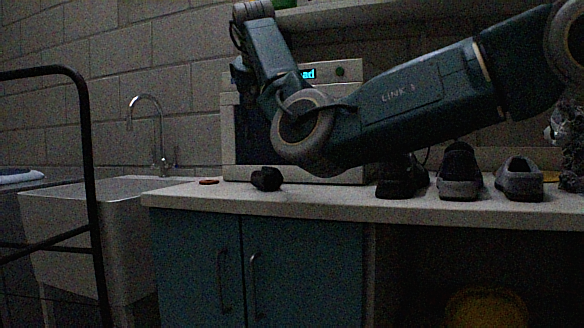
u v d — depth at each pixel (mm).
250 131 859
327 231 811
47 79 2078
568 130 777
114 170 1912
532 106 359
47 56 2061
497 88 372
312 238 826
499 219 659
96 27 1873
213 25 1587
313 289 839
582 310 996
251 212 861
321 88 1013
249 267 898
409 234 1285
